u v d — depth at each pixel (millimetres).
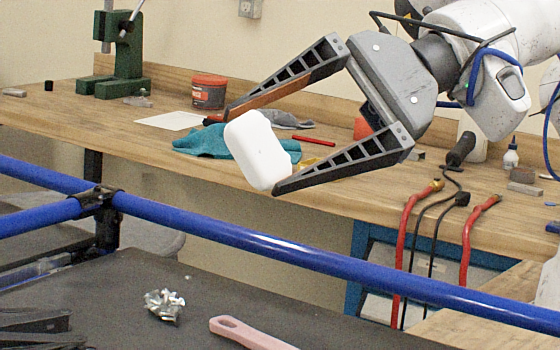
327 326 1074
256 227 2906
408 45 831
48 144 3351
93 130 2363
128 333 1005
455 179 2192
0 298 1056
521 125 2431
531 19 852
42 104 2614
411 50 828
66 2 3234
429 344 1043
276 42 2800
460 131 2382
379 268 1058
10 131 3454
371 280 1056
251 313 1093
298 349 961
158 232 1856
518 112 807
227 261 2979
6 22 3408
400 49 826
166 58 3024
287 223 2844
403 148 782
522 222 1885
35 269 1192
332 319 1095
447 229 1864
